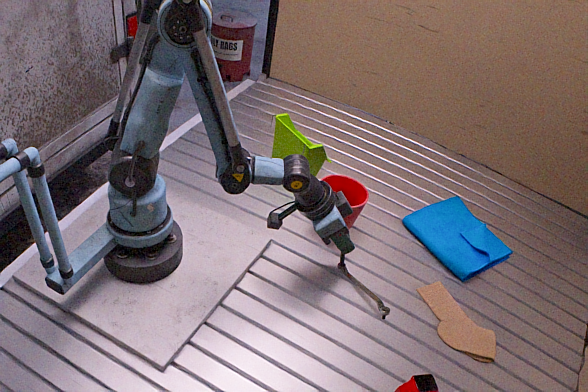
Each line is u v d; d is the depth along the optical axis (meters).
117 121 0.685
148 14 0.530
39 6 1.218
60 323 0.840
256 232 0.921
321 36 1.094
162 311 0.826
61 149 1.681
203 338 0.819
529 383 0.776
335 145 1.106
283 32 1.149
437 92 1.034
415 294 0.871
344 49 1.088
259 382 0.782
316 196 0.719
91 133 1.751
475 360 0.798
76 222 0.939
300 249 0.922
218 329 0.833
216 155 0.667
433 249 0.910
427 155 1.103
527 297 0.874
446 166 1.083
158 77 0.563
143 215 0.746
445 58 0.959
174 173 1.039
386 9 0.952
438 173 1.067
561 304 0.868
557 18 0.770
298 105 1.210
